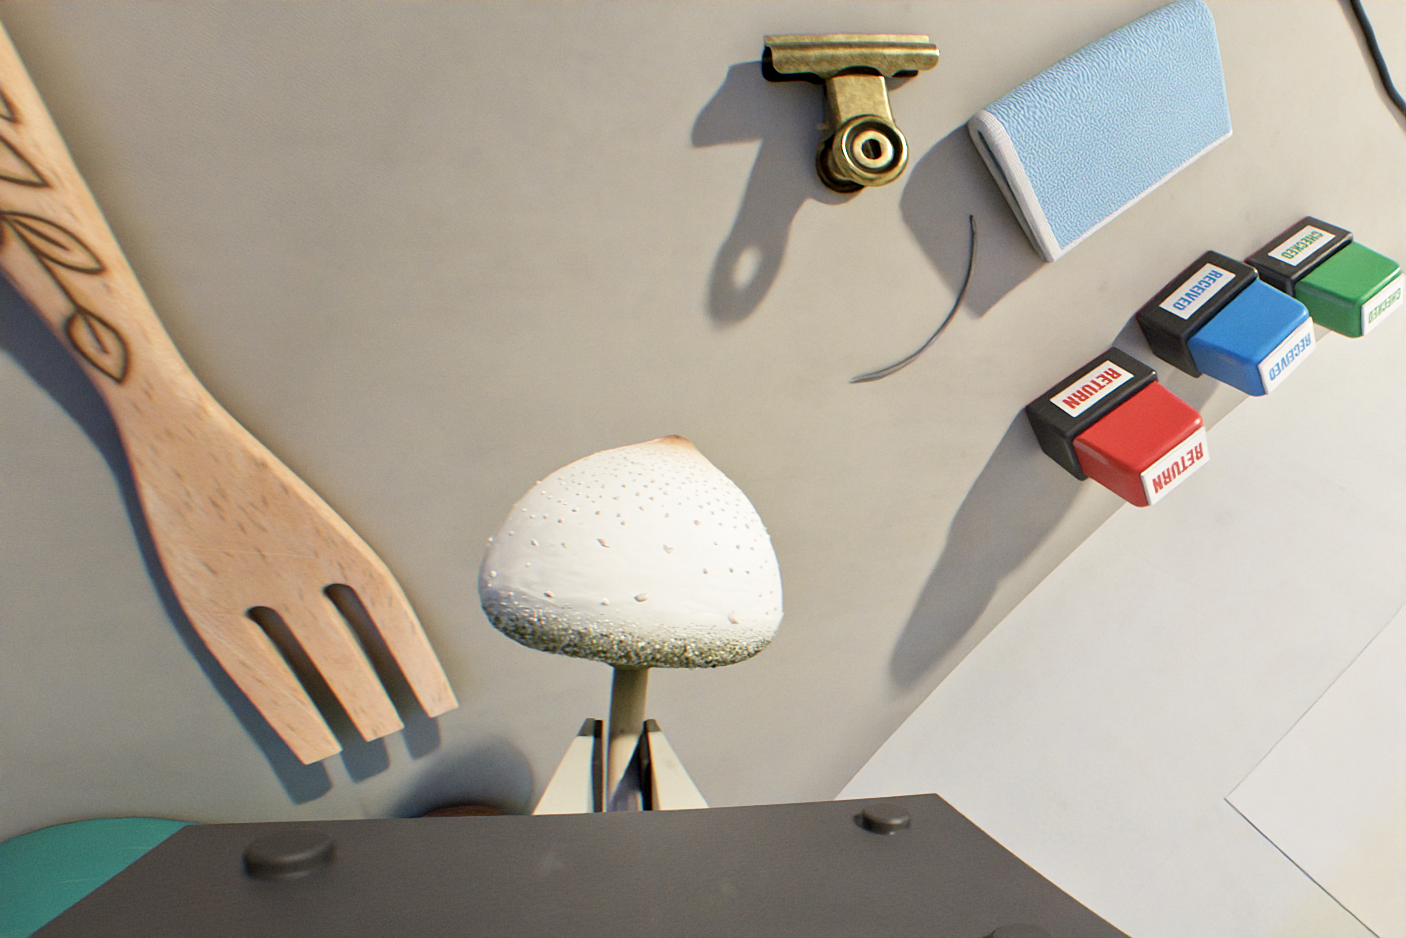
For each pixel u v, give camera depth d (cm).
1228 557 36.6
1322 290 30.7
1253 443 39.8
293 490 6.4
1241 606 35.4
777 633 24.0
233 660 6.2
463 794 13.8
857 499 23.7
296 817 8.6
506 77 6.5
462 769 13.6
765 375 17.4
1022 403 27.7
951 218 19.0
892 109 14.6
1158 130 20.5
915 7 12.6
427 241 7.0
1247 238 31.1
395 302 7.1
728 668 22.7
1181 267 29.2
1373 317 31.6
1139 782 32.1
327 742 8.6
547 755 16.6
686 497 9.7
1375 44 25.8
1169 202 25.8
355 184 5.2
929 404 23.7
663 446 10.1
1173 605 35.8
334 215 5.2
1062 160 18.7
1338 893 29.1
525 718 15.3
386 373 7.6
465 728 13.2
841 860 5.5
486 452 10.8
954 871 6.0
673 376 14.7
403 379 8.0
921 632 31.6
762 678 24.5
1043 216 19.9
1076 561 37.5
